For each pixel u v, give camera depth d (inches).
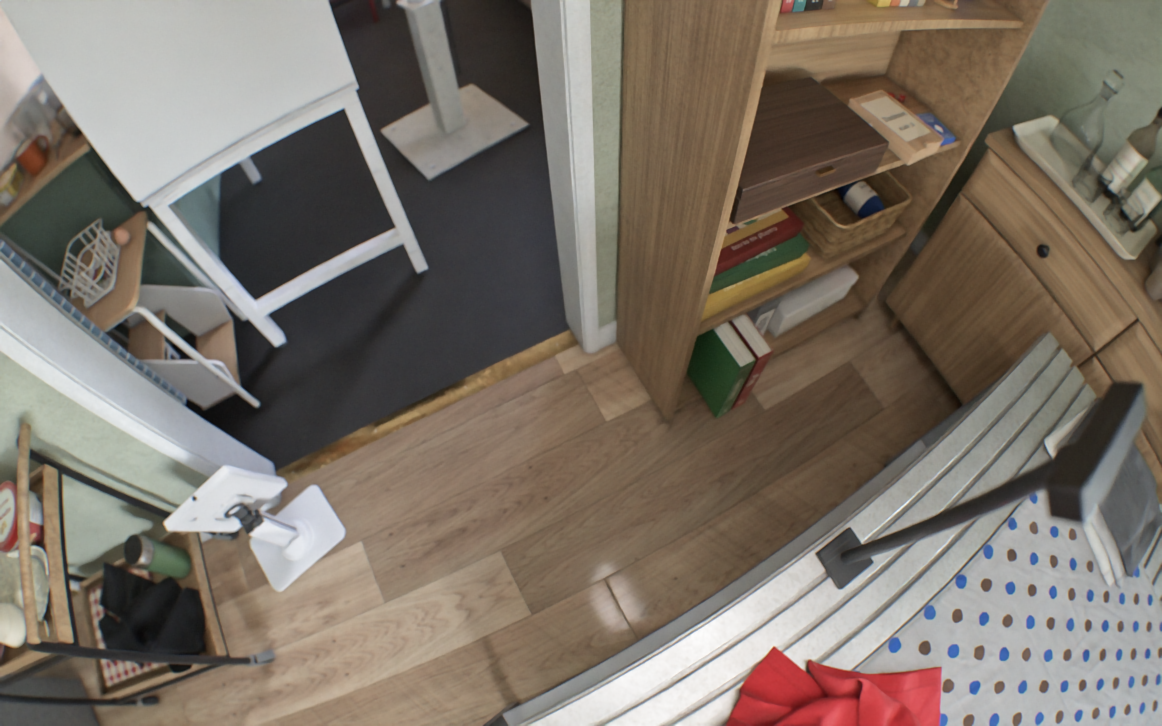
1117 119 32.17
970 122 35.84
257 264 70.26
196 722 41.23
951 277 48.05
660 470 56.22
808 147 31.05
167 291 51.34
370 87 90.80
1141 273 29.38
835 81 40.00
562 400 59.90
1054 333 37.87
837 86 40.06
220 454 44.32
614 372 61.42
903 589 23.75
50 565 22.35
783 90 34.12
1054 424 27.61
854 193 48.22
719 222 29.91
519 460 56.78
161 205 37.83
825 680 20.58
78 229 41.07
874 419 58.47
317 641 47.27
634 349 57.54
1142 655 19.35
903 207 45.08
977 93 33.55
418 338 63.69
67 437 28.19
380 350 63.00
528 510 54.32
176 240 56.55
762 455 56.81
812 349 62.72
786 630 22.78
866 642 22.25
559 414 59.15
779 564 42.87
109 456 32.85
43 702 24.80
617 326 59.64
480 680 46.38
